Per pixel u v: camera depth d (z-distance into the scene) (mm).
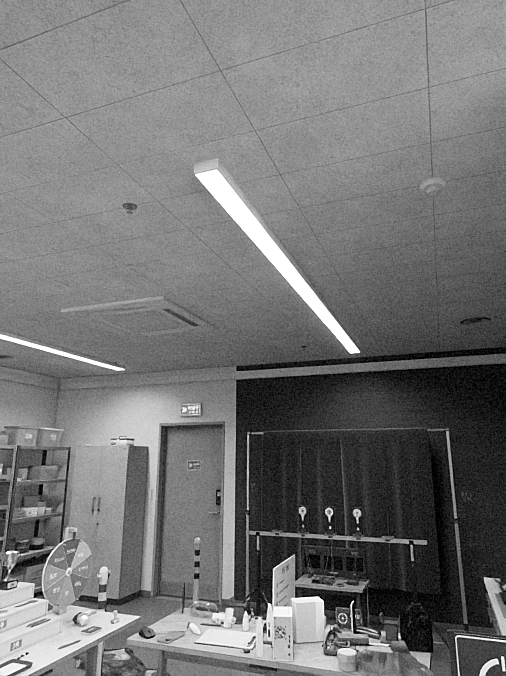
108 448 6068
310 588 4292
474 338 4786
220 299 3628
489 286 3349
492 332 4559
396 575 4813
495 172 2019
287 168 1993
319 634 2504
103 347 5190
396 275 3151
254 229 2414
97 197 2216
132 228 2513
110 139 1814
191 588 5850
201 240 2652
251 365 6131
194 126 1743
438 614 4788
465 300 3644
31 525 6458
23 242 2677
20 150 1879
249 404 6017
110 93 1586
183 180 2080
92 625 2739
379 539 4337
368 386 5550
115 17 1313
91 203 2268
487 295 3532
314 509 5229
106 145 1849
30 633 2444
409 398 5360
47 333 4615
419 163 1959
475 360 5165
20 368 6397
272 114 1681
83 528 5928
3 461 6134
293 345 5089
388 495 5002
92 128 1754
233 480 5861
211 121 1717
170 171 2015
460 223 2456
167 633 2613
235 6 1281
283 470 5432
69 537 2992
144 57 1444
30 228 2515
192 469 6206
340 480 5206
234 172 2022
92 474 6062
